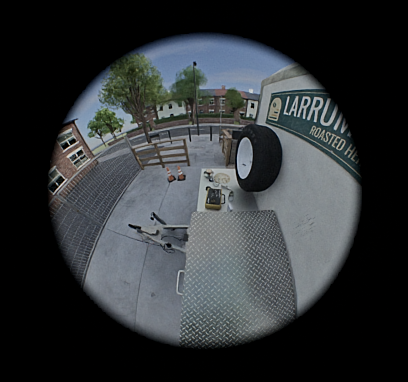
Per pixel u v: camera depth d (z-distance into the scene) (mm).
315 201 264
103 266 899
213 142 4967
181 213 1908
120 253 1194
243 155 910
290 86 223
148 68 1920
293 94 234
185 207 2011
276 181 607
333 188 168
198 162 3335
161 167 3270
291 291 212
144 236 1512
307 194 318
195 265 409
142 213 1899
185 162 3085
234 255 436
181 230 1646
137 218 1800
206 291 308
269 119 551
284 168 503
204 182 1181
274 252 406
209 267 400
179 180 2628
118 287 724
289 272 296
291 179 443
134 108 3901
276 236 474
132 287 807
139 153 2714
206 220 603
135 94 3085
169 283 977
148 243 1430
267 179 545
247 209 879
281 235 471
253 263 388
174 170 3051
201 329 154
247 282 320
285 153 472
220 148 4266
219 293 297
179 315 613
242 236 510
